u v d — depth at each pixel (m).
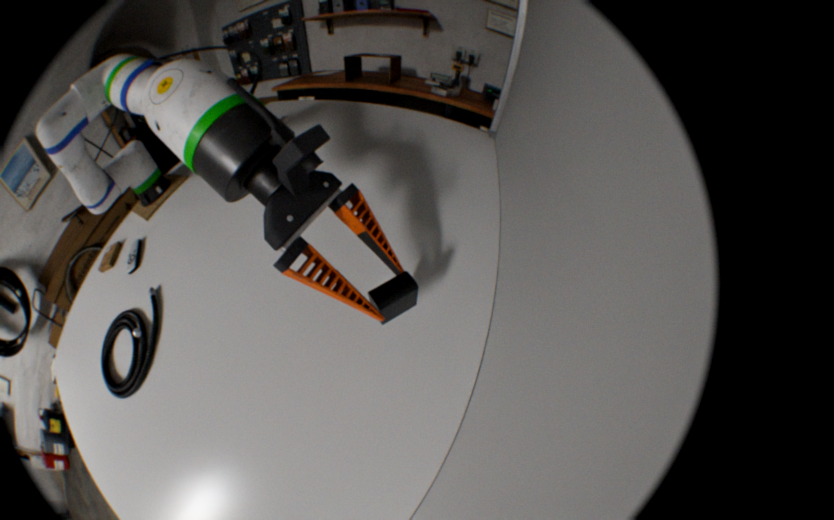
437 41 0.800
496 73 0.803
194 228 0.498
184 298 0.397
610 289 0.091
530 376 0.170
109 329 0.352
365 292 0.382
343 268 0.407
